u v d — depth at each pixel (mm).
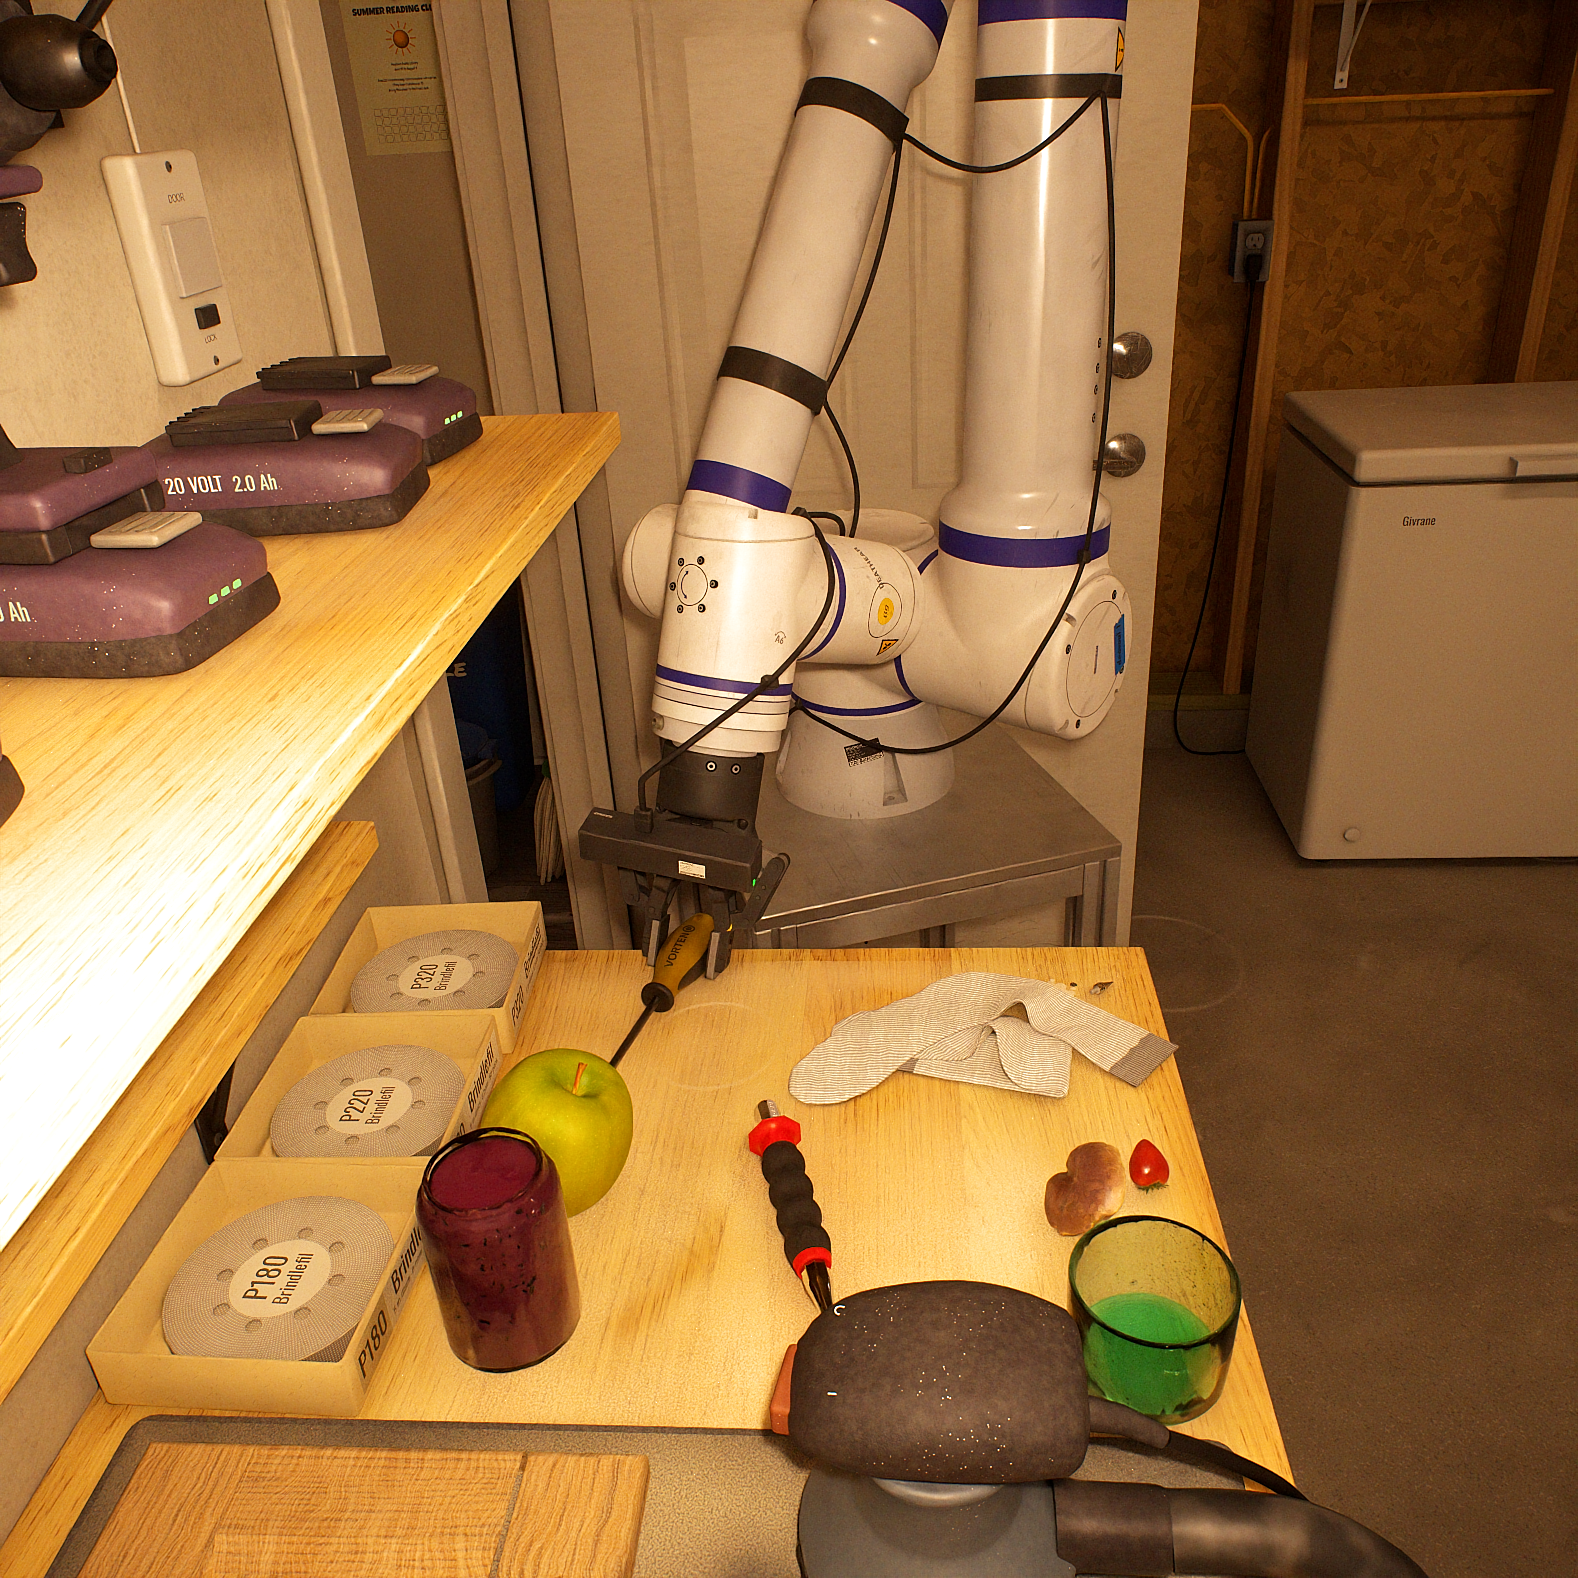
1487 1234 1821
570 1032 967
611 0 1657
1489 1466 1524
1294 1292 1753
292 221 973
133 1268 756
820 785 1404
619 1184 829
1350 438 2340
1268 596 2835
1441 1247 1806
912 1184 815
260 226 924
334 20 2564
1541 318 2671
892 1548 545
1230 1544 555
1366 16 2570
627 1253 780
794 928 1263
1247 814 2868
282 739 410
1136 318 1846
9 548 443
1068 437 1154
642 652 2058
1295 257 2776
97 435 734
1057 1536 559
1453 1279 1758
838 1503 573
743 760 954
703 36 1674
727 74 1694
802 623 955
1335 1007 2272
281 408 616
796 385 1089
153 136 795
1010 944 2324
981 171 1065
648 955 1005
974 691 1249
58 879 340
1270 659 2827
